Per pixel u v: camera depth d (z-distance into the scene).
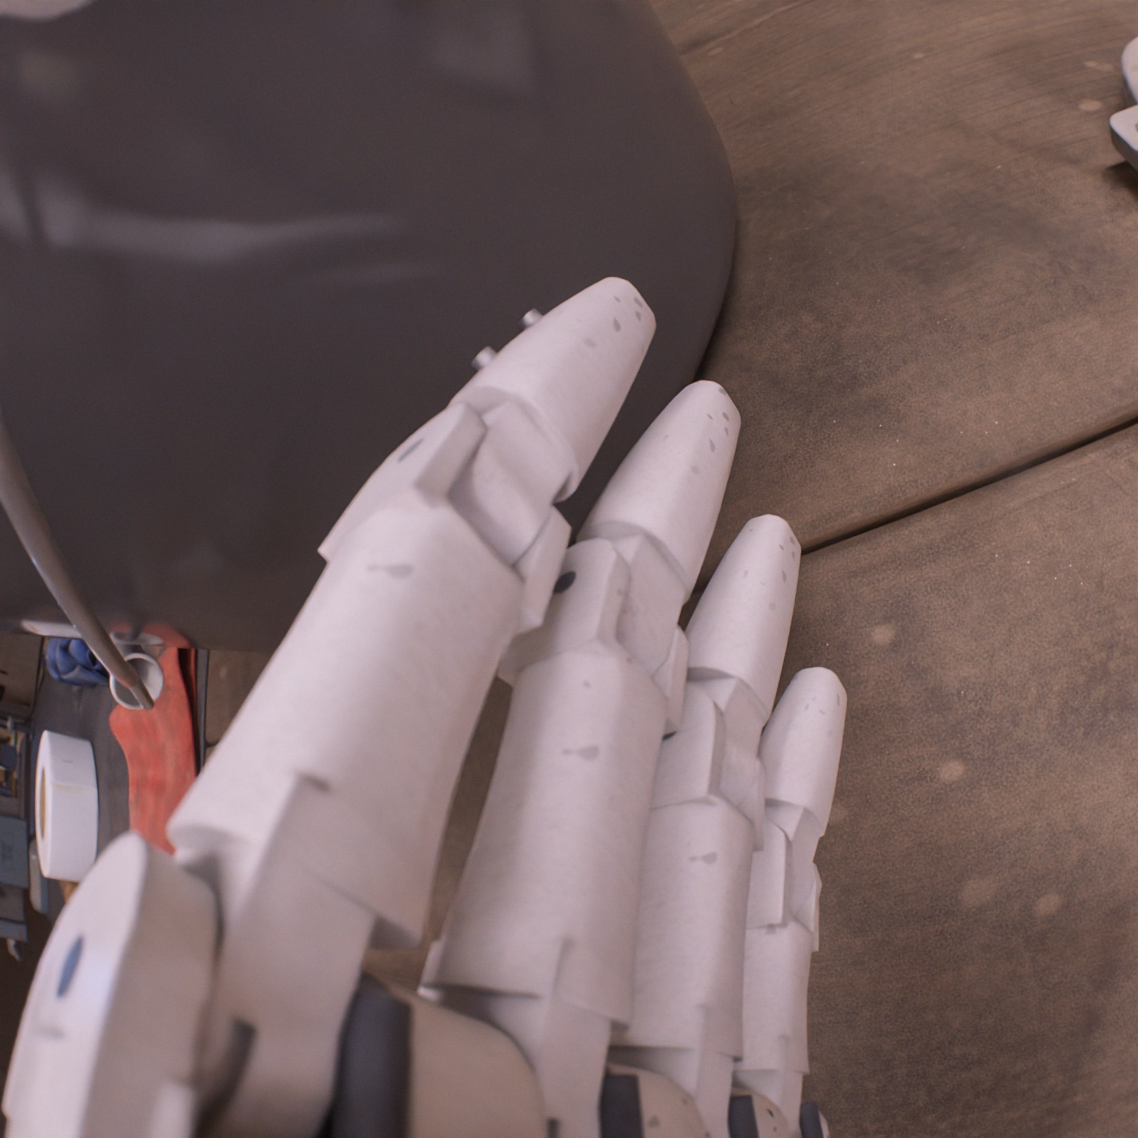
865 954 0.102
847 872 0.111
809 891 0.073
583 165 0.093
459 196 0.080
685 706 0.070
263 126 0.055
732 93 0.192
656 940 0.051
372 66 0.059
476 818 0.175
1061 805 0.088
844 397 0.140
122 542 0.084
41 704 0.923
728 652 0.074
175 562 0.095
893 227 0.140
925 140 0.137
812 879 0.074
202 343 0.069
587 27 0.081
